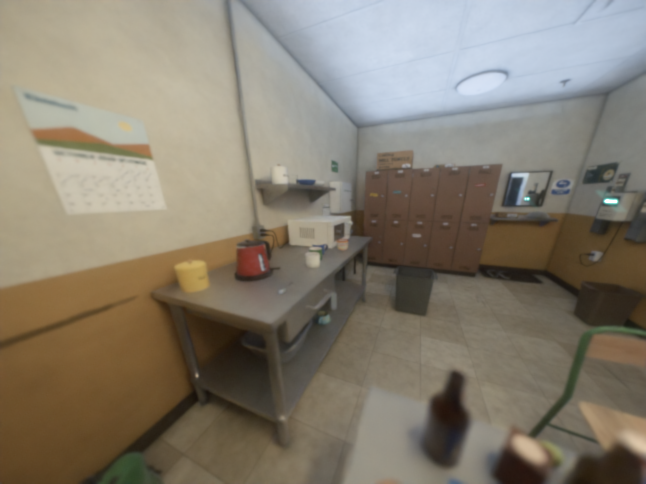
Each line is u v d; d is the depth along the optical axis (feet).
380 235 9.994
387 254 10.149
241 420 3.361
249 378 3.397
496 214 9.005
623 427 2.154
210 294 2.747
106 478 1.947
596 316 5.546
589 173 7.416
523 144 8.207
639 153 5.775
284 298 2.616
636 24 4.193
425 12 3.865
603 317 5.497
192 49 2.983
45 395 2.093
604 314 5.466
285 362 3.687
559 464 1.239
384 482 1.147
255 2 3.629
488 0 3.641
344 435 3.134
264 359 3.738
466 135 8.787
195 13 2.966
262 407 2.925
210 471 2.738
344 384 3.985
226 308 2.395
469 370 4.272
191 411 3.512
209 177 3.440
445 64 5.405
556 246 8.685
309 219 5.330
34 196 1.901
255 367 3.616
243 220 4.216
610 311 5.396
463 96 7.166
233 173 3.866
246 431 3.202
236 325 2.818
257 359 3.794
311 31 4.279
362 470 1.299
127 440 2.789
